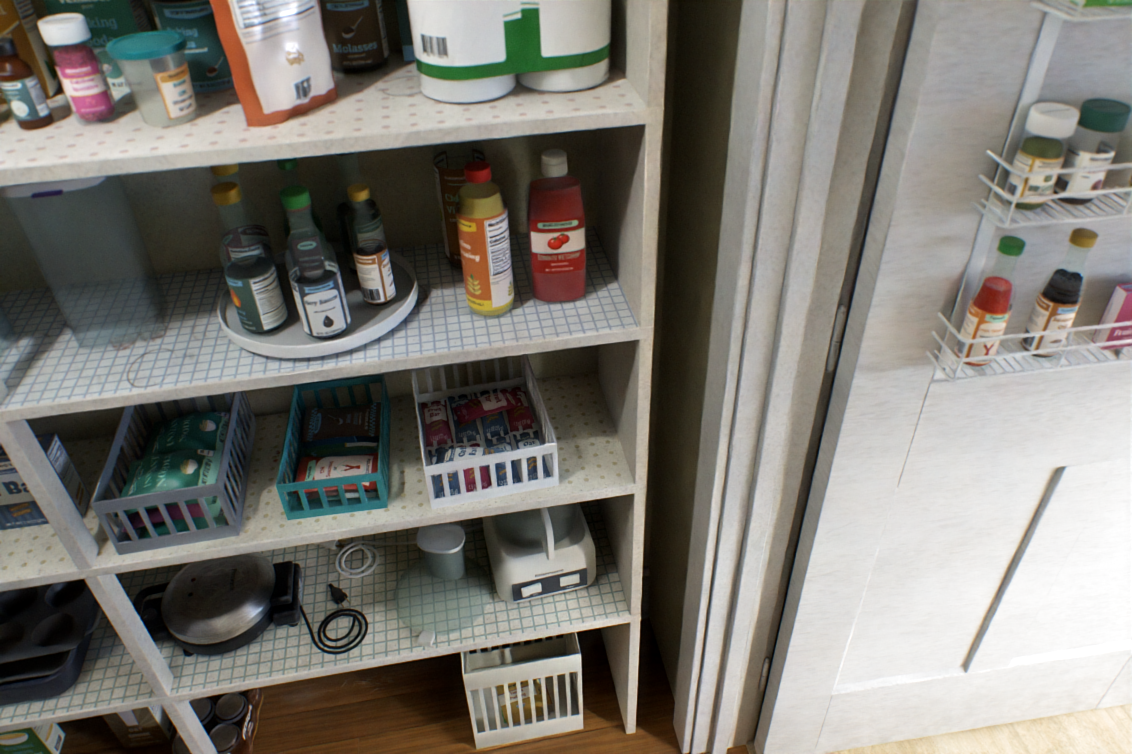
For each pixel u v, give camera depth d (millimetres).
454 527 1511
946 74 828
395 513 1254
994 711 1701
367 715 1807
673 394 1466
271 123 904
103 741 1776
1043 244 993
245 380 1039
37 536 1236
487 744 1736
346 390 1447
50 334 1127
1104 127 835
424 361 1072
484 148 1225
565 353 1486
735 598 1394
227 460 1222
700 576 1372
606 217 1229
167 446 1303
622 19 976
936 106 848
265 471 1333
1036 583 1428
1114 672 1674
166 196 1182
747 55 881
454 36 888
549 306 1150
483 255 1065
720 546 1308
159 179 1166
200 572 1484
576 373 1518
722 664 1523
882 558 1336
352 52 1000
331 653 1449
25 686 1336
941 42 807
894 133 895
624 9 960
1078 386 1138
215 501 1193
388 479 1310
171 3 927
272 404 1436
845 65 843
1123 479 1302
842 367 1091
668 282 1398
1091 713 1768
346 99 963
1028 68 846
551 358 1487
